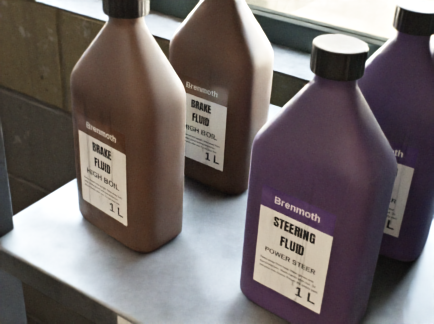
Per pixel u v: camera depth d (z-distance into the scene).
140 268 0.575
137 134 0.529
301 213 0.472
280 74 0.897
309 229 0.473
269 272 0.515
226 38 0.614
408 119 0.540
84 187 0.605
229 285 0.563
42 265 0.570
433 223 0.666
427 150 0.544
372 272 0.508
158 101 0.523
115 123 0.538
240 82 0.619
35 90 1.195
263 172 0.480
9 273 0.598
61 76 1.143
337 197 0.448
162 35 0.986
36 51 1.150
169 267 0.579
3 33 1.179
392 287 0.575
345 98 0.438
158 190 0.563
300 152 0.454
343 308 0.491
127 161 0.547
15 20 1.147
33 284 0.582
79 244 0.599
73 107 0.575
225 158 0.666
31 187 1.327
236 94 0.627
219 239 0.619
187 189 0.691
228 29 0.612
